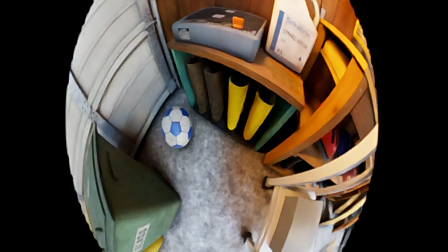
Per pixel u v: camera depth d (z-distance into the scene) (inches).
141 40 13.82
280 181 13.40
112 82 10.34
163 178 21.19
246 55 9.79
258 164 23.22
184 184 21.11
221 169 22.95
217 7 15.28
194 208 18.80
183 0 17.18
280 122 12.71
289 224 7.79
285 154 13.86
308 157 10.88
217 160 23.85
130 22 8.89
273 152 18.96
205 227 16.87
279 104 15.30
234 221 17.60
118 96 13.22
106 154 5.23
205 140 25.92
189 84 23.71
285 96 9.15
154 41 17.56
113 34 5.94
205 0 15.99
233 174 22.43
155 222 8.48
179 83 32.41
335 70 4.76
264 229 10.83
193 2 17.18
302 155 11.16
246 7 13.93
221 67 19.05
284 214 10.14
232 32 8.65
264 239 9.55
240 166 23.19
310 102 15.49
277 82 9.27
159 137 25.88
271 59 11.11
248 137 22.64
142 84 20.14
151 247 7.91
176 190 20.29
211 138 26.16
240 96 15.09
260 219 17.30
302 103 8.27
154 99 26.53
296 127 14.46
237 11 13.78
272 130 15.09
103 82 7.23
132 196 6.21
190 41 12.25
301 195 11.82
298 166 18.23
